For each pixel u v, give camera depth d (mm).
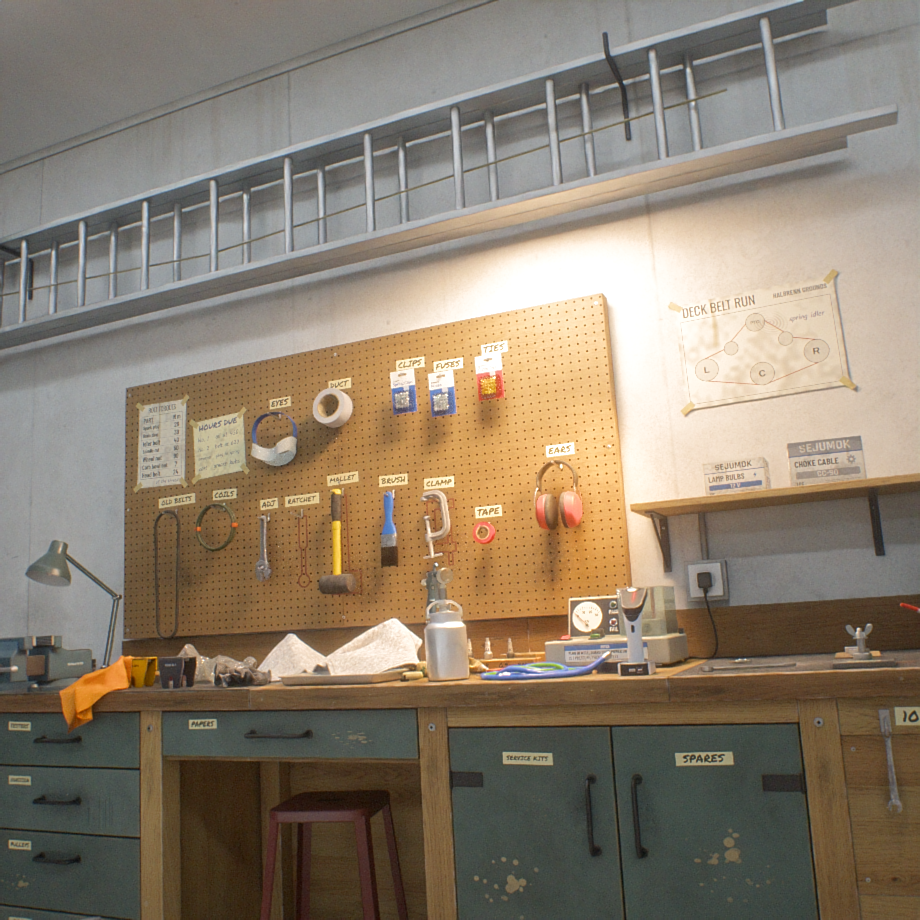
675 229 2543
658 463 2469
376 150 2945
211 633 2925
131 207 3231
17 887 2381
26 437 3478
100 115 3462
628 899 1748
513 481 2575
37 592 3339
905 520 2201
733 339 2430
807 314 2361
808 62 2456
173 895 2223
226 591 2924
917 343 2246
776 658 2121
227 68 3224
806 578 2274
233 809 2585
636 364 2534
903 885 1566
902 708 1607
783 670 1722
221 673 2259
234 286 3053
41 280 3571
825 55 2439
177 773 2293
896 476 2026
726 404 2417
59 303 3509
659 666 2026
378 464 2762
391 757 1995
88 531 3277
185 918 2351
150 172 3410
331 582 2676
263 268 2920
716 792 1712
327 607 2763
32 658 2479
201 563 2981
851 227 2350
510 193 2772
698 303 2483
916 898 1555
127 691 2289
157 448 3127
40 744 2417
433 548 2647
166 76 3247
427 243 2800
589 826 1759
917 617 2131
